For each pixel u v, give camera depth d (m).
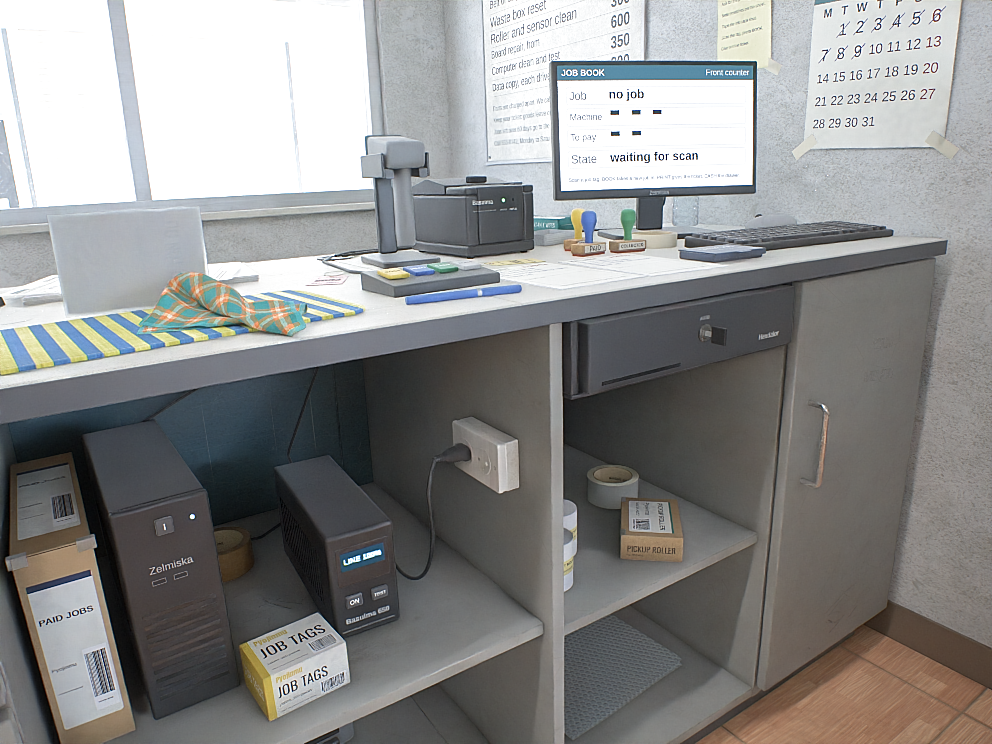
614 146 1.391
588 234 1.158
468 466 0.987
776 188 1.598
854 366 1.190
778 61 1.534
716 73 1.398
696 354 0.944
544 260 1.119
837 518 1.271
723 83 1.404
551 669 0.962
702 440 1.279
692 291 0.903
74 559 0.708
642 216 1.474
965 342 1.314
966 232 1.277
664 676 1.321
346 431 1.368
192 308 0.704
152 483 0.794
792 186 1.563
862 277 1.146
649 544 1.128
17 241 2.046
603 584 1.076
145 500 0.751
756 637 1.250
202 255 0.788
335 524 0.917
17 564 0.678
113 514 0.719
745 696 1.272
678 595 1.406
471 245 1.161
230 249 2.395
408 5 2.557
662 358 0.908
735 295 0.980
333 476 1.066
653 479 1.408
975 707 1.328
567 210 2.240
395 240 1.188
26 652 0.723
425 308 0.748
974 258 1.274
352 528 0.905
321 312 0.722
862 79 1.382
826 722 1.315
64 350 0.594
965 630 1.404
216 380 0.593
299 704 0.812
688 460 1.317
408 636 0.937
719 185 1.441
